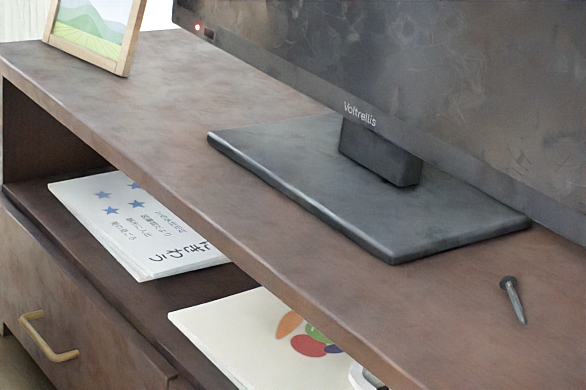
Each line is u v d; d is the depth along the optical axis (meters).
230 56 1.439
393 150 1.035
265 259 0.893
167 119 1.179
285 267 0.884
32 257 1.338
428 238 0.940
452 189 1.054
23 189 1.435
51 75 1.270
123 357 1.158
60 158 1.488
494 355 0.795
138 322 1.159
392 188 1.037
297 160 1.074
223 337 1.122
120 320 1.170
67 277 1.252
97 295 1.214
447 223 0.975
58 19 1.371
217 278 1.271
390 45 0.977
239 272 1.292
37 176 1.476
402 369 0.763
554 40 0.819
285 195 1.024
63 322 1.288
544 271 0.940
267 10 1.129
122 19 1.294
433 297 0.868
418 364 0.769
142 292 1.217
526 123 0.857
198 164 1.069
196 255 1.280
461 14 0.896
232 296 1.206
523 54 0.847
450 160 0.939
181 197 0.992
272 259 0.895
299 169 1.052
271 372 1.072
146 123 1.159
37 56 1.333
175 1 1.287
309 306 0.842
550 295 0.898
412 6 0.944
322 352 1.120
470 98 0.904
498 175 0.894
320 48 1.065
